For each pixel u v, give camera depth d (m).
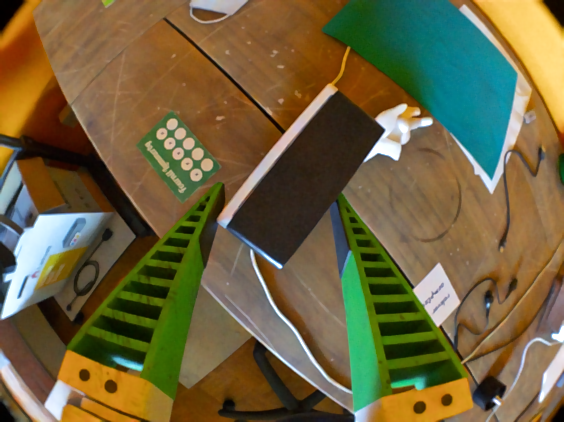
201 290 0.962
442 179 0.270
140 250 0.949
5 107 0.340
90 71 0.231
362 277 0.097
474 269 0.279
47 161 0.590
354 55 0.257
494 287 0.284
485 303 0.283
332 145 0.134
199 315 0.964
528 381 0.317
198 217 0.124
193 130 0.247
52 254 0.582
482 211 0.277
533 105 0.287
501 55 0.276
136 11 0.232
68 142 0.725
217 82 0.247
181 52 0.242
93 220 0.712
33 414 0.412
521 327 0.297
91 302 0.934
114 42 0.232
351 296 0.104
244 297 0.257
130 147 0.242
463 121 0.269
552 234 0.298
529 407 0.323
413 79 0.262
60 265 0.674
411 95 0.262
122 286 0.082
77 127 0.716
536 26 0.191
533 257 0.292
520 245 0.287
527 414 0.326
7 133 0.404
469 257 0.277
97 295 0.936
